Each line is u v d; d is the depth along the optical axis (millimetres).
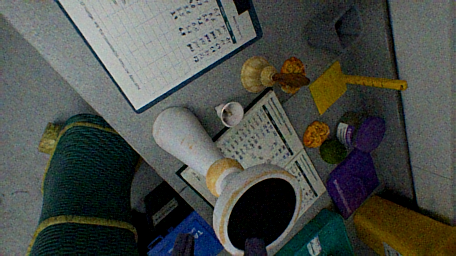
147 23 423
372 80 584
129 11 406
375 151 875
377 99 710
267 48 549
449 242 819
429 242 748
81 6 376
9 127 1127
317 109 679
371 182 894
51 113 1182
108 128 1051
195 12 453
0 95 1077
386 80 557
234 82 539
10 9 346
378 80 572
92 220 704
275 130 614
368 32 592
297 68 571
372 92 707
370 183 893
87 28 388
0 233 1246
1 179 1176
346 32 558
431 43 477
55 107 1182
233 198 218
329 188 791
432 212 821
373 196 955
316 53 615
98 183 891
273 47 555
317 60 624
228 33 493
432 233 763
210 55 491
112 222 735
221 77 521
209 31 475
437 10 434
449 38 450
